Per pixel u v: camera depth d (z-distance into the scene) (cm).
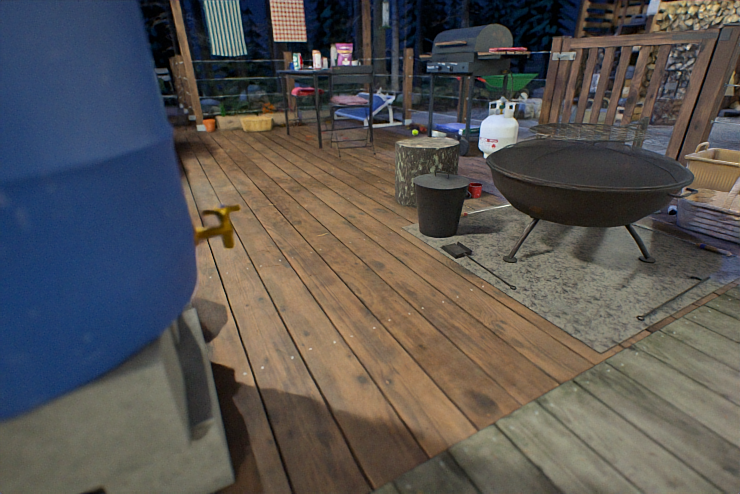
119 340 51.7
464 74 318.4
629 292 135.8
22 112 37.6
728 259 156.8
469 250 164.6
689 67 578.2
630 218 135.4
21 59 36.8
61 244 42.8
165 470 67.0
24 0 36.3
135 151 49.2
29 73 37.5
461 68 313.1
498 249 168.6
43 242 41.4
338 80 324.1
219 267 158.6
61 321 44.6
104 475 56.6
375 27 636.5
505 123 308.7
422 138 232.1
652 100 253.9
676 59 589.9
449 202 170.5
